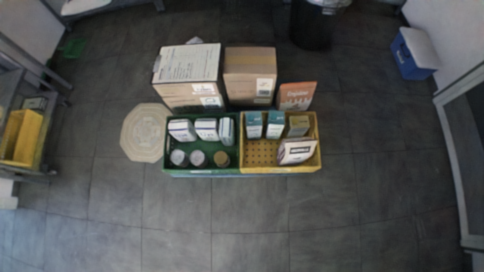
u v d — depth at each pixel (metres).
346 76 1.417
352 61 1.461
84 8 1.491
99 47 1.594
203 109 1.116
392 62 1.463
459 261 0.955
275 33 1.553
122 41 1.596
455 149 1.139
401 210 1.107
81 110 1.387
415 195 1.130
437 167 1.180
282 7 1.659
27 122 1.021
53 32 1.500
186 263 1.053
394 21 1.628
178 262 1.055
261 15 1.625
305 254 1.059
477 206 0.916
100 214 1.139
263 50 0.937
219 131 0.996
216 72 0.860
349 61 1.461
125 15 1.716
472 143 0.990
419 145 1.237
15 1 1.029
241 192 1.182
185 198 1.175
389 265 1.002
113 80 1.461
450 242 1.006
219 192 1.184
